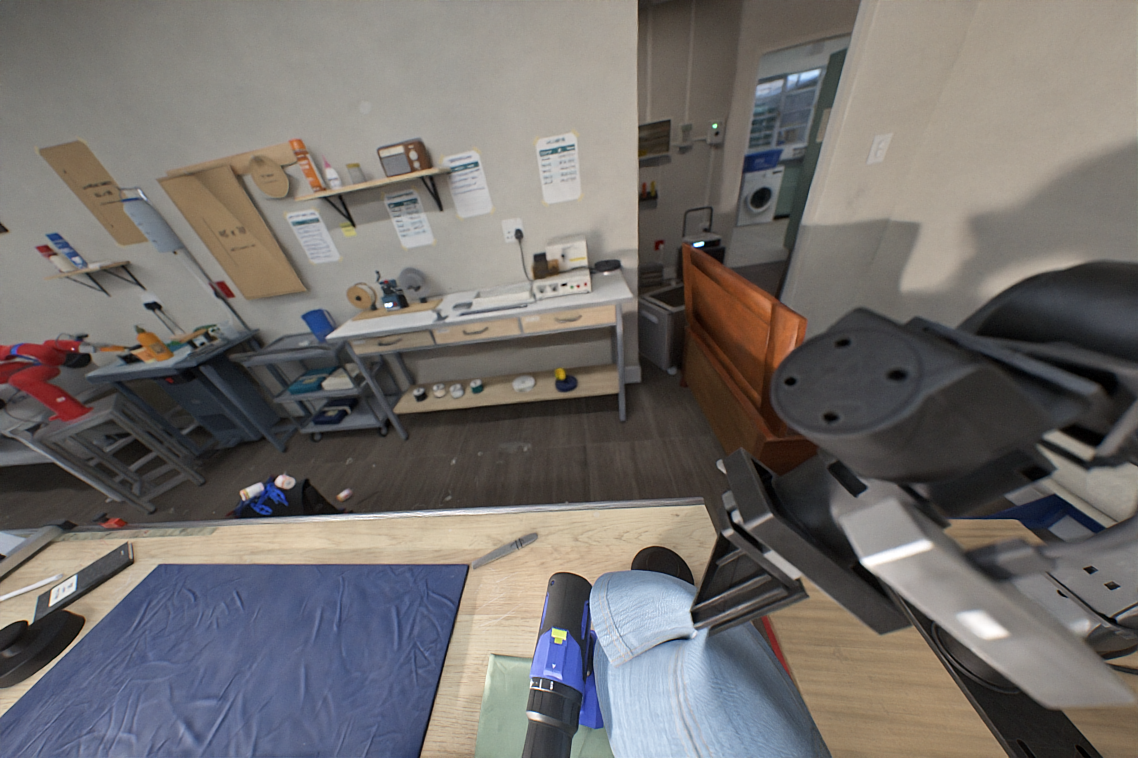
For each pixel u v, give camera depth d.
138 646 0.562
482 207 1.752
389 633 0.515
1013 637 0.117
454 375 2.448
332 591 0.586
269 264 1.938
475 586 0.559
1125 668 0.347
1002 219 1.242
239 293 2.139
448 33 1.366
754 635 0.279
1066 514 1.142
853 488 0.182
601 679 0.301
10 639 0.548
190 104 1.557
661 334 2.165
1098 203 1.012
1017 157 1.182
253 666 0.507
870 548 0.129
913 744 0.333
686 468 1.678
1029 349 0.132
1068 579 0.275
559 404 2.303
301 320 2.235
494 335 1.720
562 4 1.299
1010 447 0.130
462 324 1.638
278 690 0.476
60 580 0.715
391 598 0.559
